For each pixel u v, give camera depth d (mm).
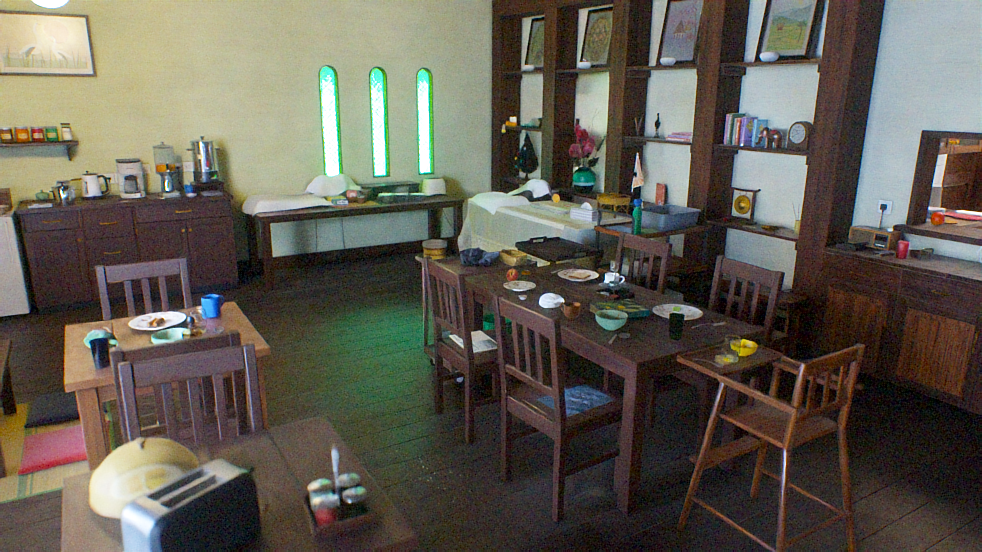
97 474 1776
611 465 3375
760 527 2901
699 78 5238
